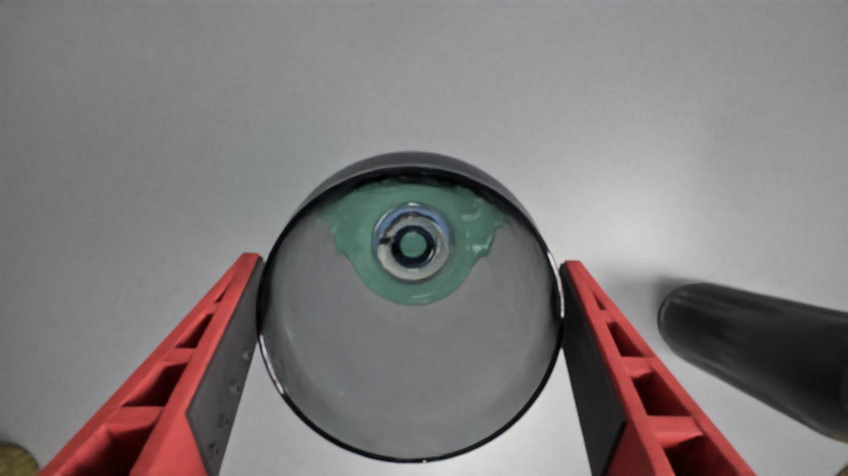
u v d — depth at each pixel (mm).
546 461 480
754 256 474
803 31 466
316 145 467
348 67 464
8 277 469
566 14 464
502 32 464
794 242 474
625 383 99
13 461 456
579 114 468
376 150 467
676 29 465
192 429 95
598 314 117
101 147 465
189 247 470
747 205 472
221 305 116
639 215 472
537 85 466
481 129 468
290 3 462
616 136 469
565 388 477
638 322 476
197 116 465
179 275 470
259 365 474
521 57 465
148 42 462
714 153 470
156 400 101
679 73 467
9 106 463
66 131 465
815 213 473
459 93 466
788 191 472
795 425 481
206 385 99
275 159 467
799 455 482
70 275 470
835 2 466
